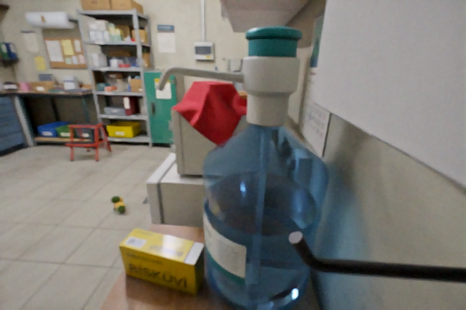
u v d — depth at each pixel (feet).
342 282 1.364
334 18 0.587
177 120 2.484
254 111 1.301
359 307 1.162
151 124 10.521
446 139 0.247
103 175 8.293
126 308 1.566
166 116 10.320
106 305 1.583
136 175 8.337
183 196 2.692
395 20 0.341
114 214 6.164
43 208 6.365
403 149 0.313
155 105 10.166
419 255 0.786
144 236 1.793
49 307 3.797
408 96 0.307
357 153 1.246
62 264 4.610
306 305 1.606
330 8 0.620
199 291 1.692
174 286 1.698
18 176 8.113
